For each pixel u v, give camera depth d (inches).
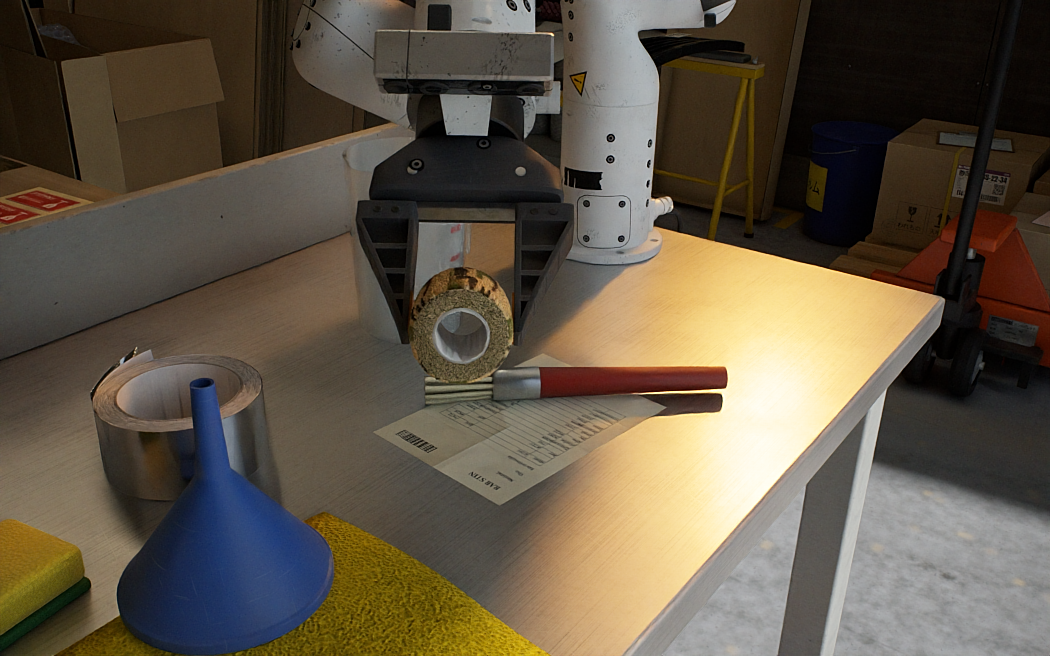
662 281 38.70
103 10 173.85
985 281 102.76
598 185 39.30
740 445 28.09
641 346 33.57
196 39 152.57
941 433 94.90
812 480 40.60
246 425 25.53
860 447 38.86
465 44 19.94
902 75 138.34
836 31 141.43
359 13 25.01
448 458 27.10
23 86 130.84
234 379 27.02
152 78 144.13
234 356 32.18
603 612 21.79
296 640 20.64
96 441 27.45
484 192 21.51
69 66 124.12
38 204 50.70
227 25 157.17
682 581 22.78
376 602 21.70
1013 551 78.91
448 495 25.57
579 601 22.09
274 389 30.30
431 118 21.96
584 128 38.62
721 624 70.59
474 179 21.50
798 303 37.13
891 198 126.69
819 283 38.92
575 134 39.00
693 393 30.73
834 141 134.33
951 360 101.19
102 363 31.52
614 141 38.51
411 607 21.59
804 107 147.82
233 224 37.53
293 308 35.60
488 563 23.18
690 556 23.60
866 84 141.55
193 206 35.84
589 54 37.33
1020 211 108.50
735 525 24.73
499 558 23.36
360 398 29.94
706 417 29.44
